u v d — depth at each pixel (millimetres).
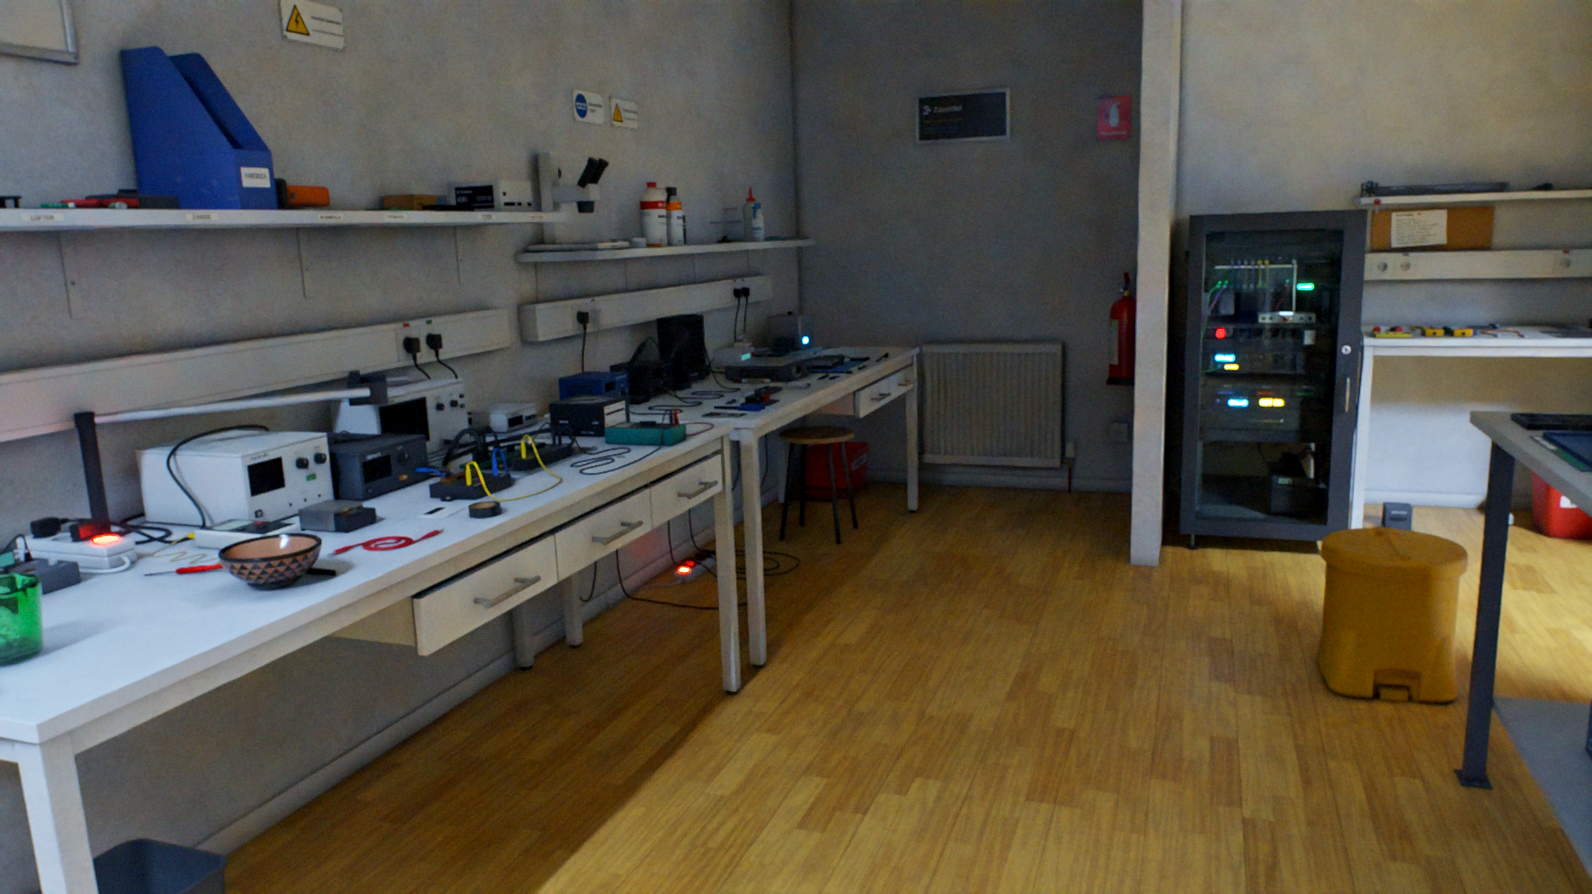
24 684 1341
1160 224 3996
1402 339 4334
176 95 2084
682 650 3539
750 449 3239
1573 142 4514
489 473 2352
